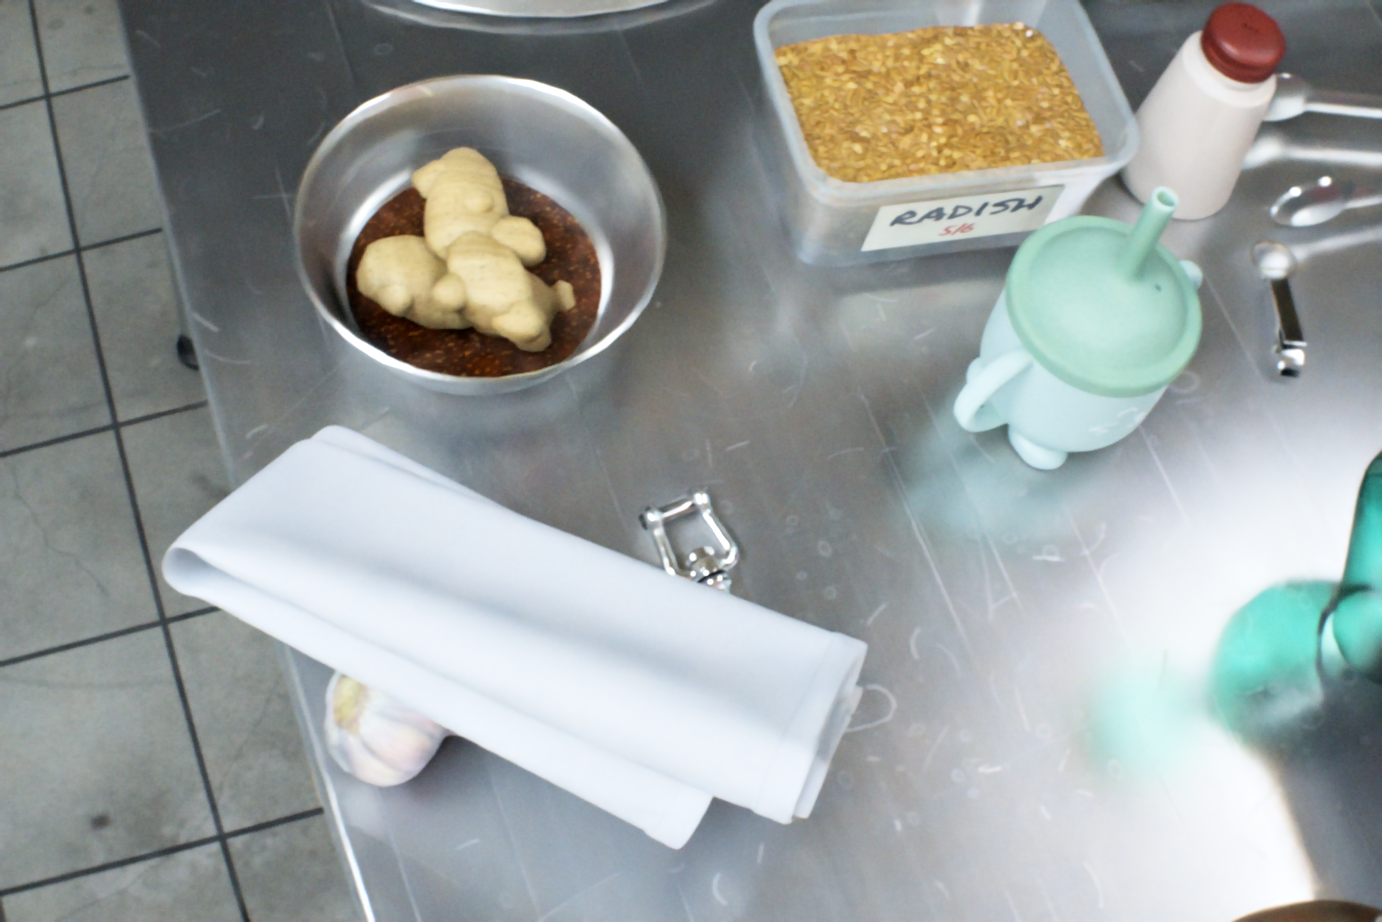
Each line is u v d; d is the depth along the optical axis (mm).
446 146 821
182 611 1593
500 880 695
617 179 804
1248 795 751
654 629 659
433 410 787
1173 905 724
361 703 674
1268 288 880
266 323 796
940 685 758
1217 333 863
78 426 1663
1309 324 874
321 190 779
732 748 605
